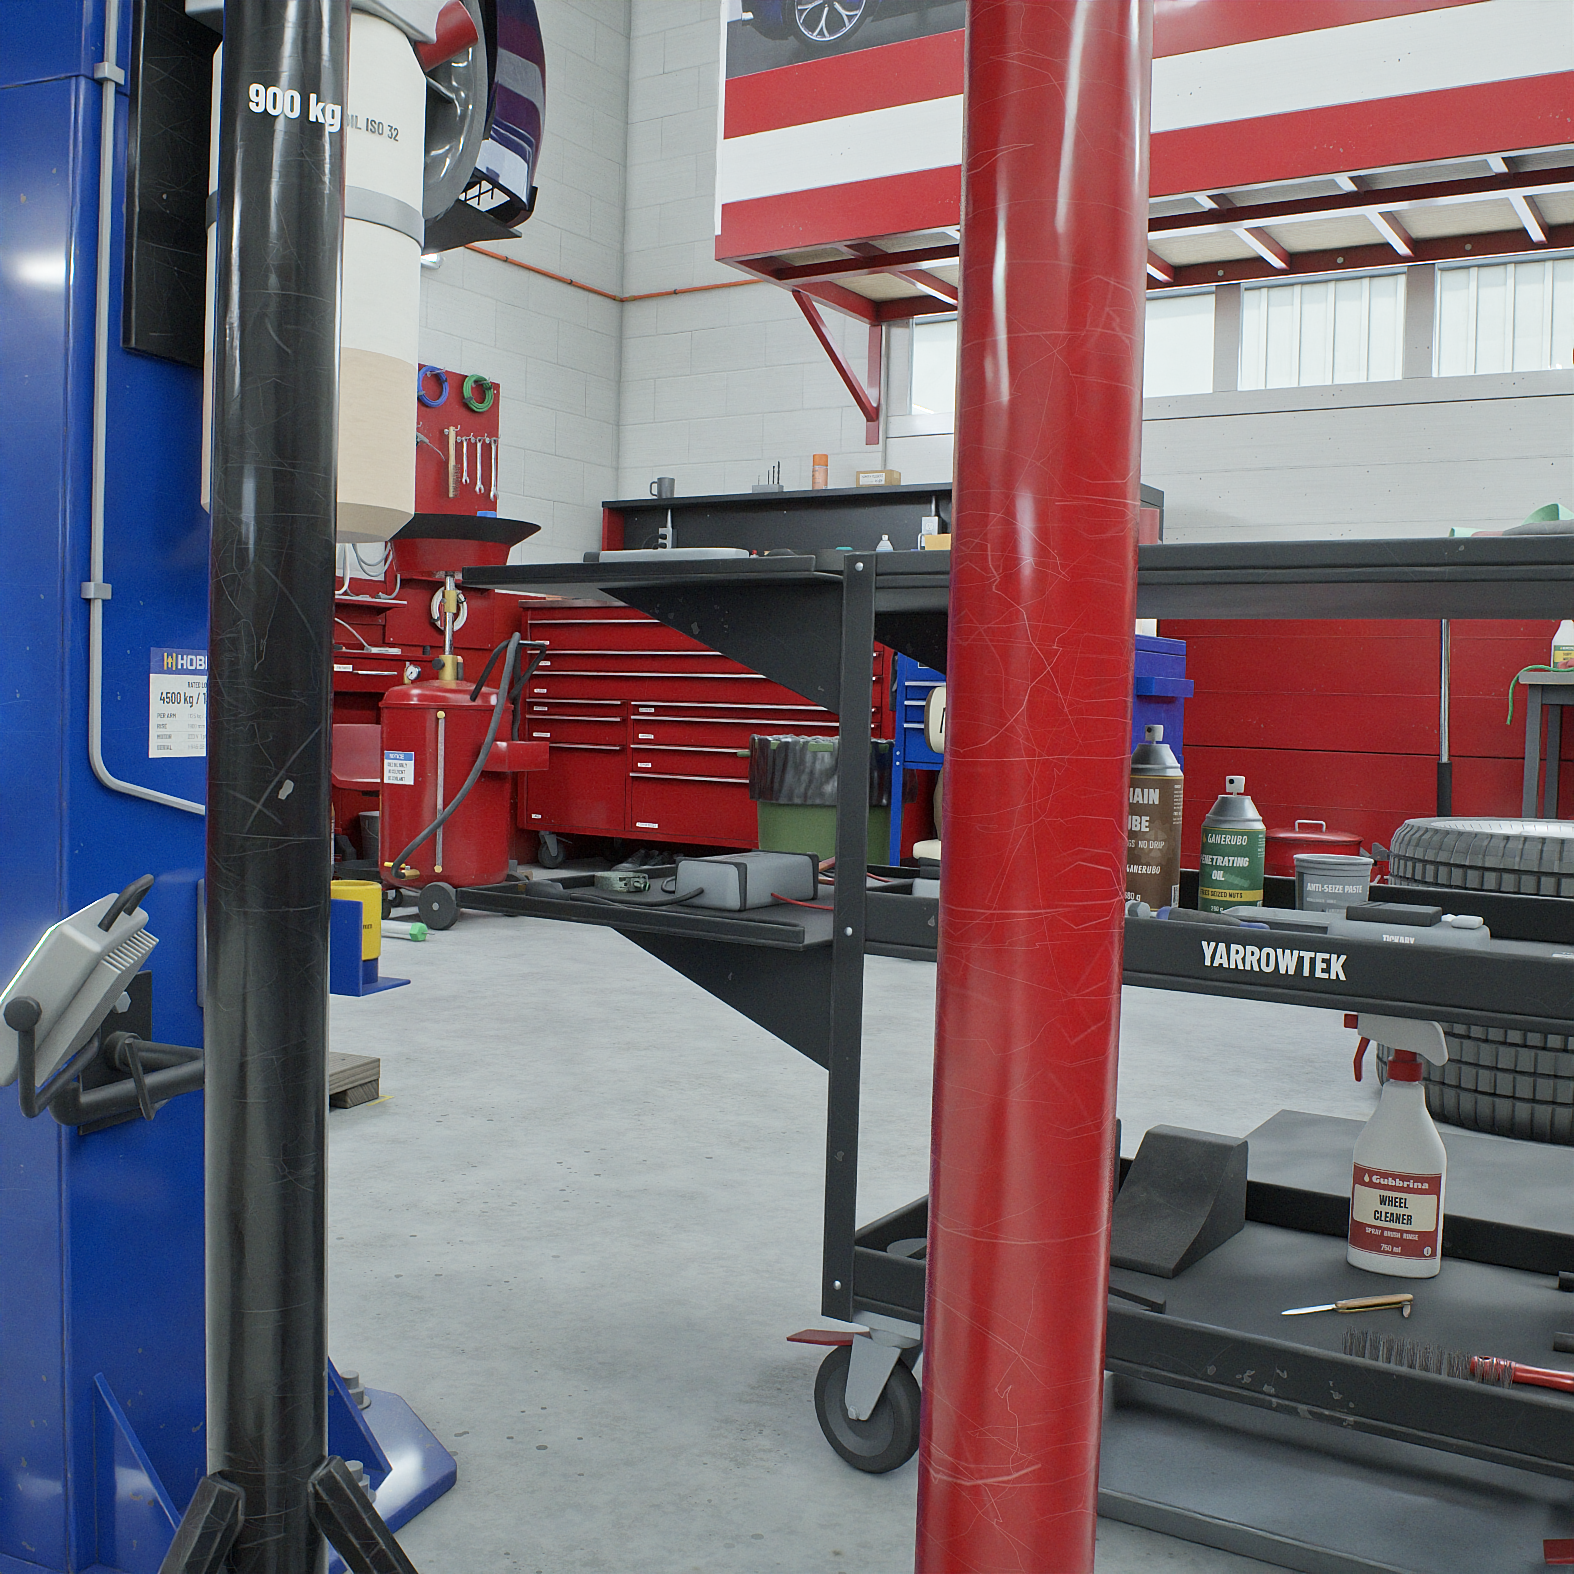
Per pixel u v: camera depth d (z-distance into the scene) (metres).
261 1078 0.619
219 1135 0.622
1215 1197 1.643
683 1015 3.833
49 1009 1.019
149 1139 1.346
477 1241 2.192
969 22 0.405
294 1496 0.633
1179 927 1.328
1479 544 1.195
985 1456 0.405
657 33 7.420
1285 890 1.726
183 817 1.371
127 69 1.264
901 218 5.474
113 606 1.284
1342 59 4.678
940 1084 0.416
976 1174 0.404
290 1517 0.632
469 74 2.993
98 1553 1.299
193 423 1.359
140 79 1.263
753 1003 1.567
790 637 1.534
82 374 1.240
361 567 6.185
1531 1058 2.824
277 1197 0.623
